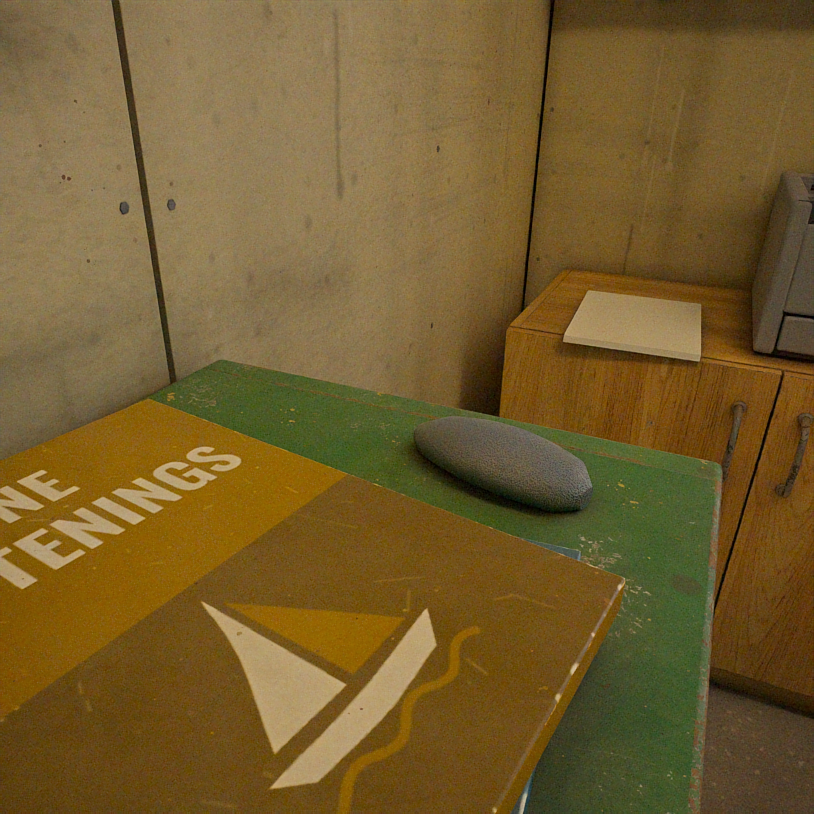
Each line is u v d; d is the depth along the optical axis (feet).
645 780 0.790
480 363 4.593
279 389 1.717
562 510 1.253
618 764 0.807
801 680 4.002
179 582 0.868
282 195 2.141
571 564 0.919
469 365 4.368
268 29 1.920
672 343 3.569
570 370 3.775
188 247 1.804
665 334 3.691
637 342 3.569
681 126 4.404
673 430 3.683
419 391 3.626
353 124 2.448
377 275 2.877
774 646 3.980
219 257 1.926
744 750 3.994
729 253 4.599
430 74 2.953
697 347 3.526
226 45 1.781
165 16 1.580
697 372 3.504
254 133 1.956
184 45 1.650
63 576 0.872
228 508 1.015
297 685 0.728
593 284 4.676
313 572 0.891
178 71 1.649
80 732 0.671
